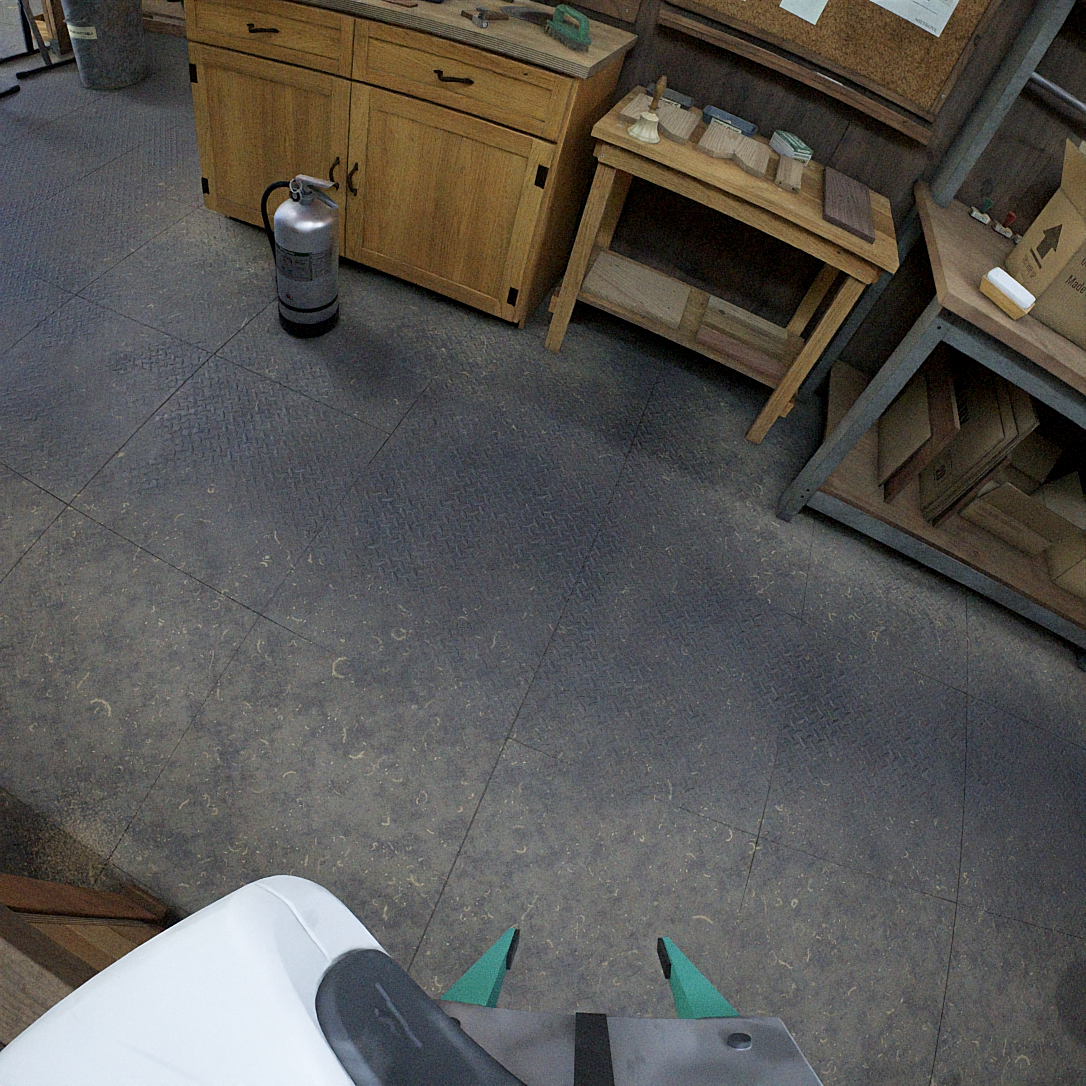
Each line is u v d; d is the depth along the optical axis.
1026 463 1.867
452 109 1.493
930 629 1.775
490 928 1.122
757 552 1.786
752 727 1.483
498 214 1.683
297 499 1.557
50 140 2.247
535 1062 0.122
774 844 1.327
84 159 2.201
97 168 2.179
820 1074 1.045
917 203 1.525
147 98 2.576
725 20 1.458
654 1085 0.113
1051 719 1.688
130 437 1.540
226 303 1.882
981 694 1.683
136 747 1.147
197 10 1.437
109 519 1.402
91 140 2.291
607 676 1.481
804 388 2.168
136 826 1.065
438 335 1.990
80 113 2.411
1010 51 1.221
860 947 1.217
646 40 1.585
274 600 1.400
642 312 1.906
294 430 1.670
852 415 1.565
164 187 2.175
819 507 1.780
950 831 1.418
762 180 1.467
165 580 1.358
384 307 2.013
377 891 1.117
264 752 1.213
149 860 1.037
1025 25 1.162
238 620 1.353
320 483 1.598
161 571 1.367
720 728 1.465
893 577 1.856
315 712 1.286
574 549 1.657
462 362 1.944
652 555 1.700
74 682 1.179
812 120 1.590
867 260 1.448
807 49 1.442
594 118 1.662
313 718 1.278
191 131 2.449
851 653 1.664
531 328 2.103
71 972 0.332
